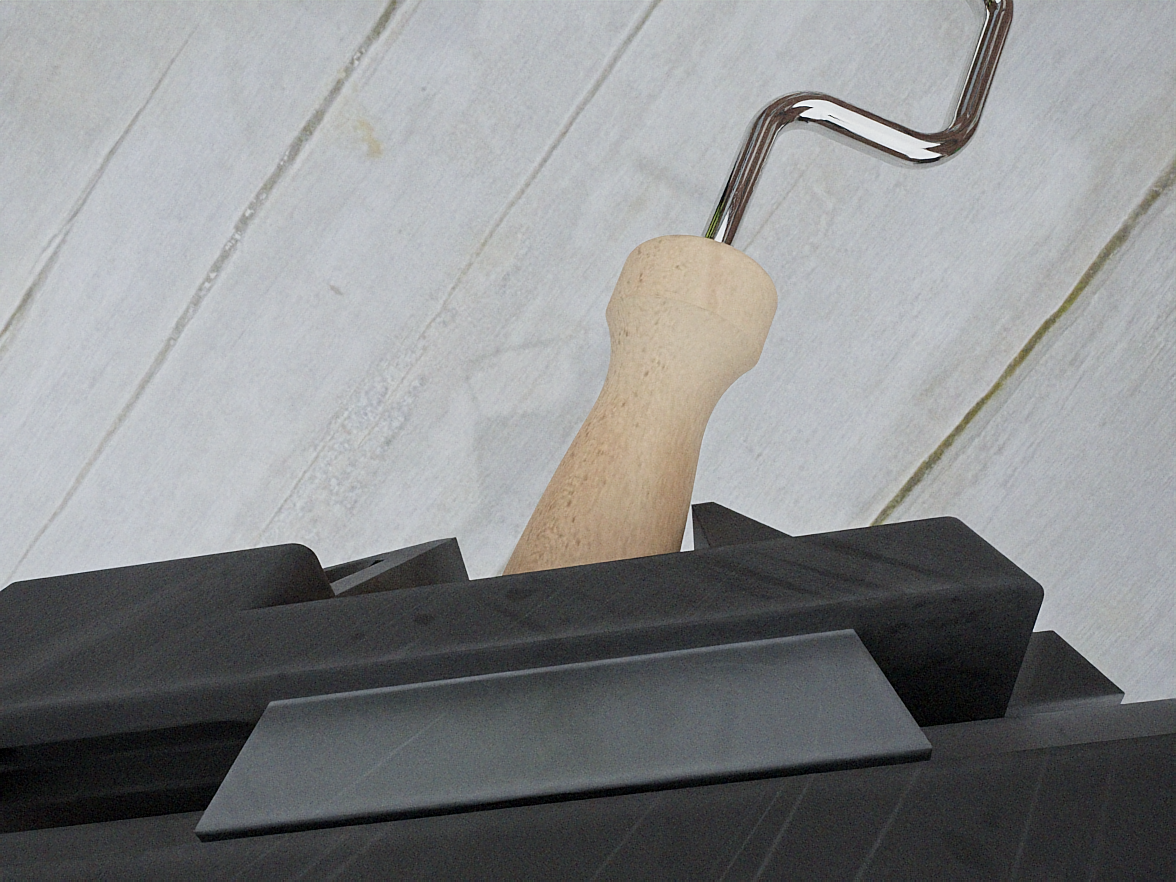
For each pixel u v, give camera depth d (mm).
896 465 205
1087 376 206
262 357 186
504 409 193
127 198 178
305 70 177
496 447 195
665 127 186
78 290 181
